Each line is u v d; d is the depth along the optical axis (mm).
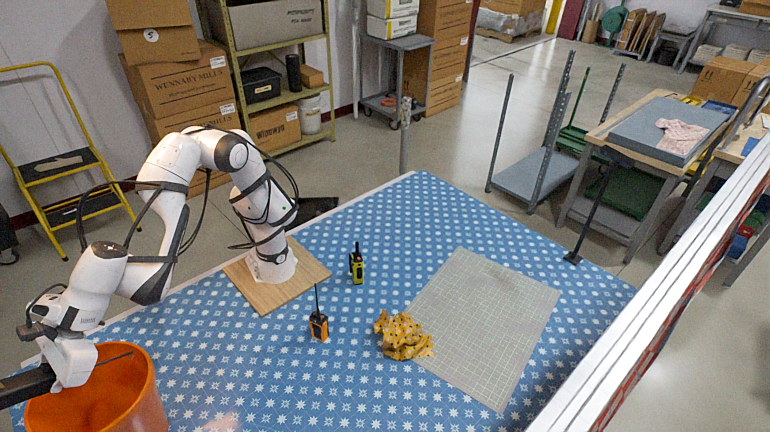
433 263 1720
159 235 3031
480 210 2014
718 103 3136
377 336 1433
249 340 1407
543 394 1282
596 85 5647
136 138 3342
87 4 2738
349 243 1803
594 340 1442
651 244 3091
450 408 1240
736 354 2362
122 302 2542
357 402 1247
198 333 1424
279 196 1358
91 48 2864
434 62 4356
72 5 2689
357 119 4620
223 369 1321
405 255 1753
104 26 2855
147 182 948
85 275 842
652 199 3142
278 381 1294
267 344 1397
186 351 1368
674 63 6215
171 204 994
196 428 1176
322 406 1235
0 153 2797
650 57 6409
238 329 1441
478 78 5743
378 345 1405
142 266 963
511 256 1765
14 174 2720
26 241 2946
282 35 3303
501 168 3887
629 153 2564
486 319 1499
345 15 4136
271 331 1438
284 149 3834
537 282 1647
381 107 4516
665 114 2838
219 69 3073
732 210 637
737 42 5978
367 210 1991
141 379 1147
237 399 1245
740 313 2597
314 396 1259
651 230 3221
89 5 2747
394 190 2129
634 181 3334
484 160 3995
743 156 2409
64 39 2743
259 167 1273
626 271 2862
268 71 3588
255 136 3593
